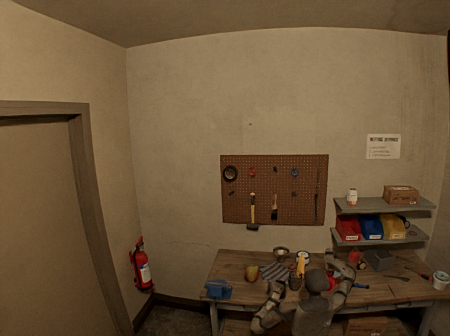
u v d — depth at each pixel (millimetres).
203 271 2077
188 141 1880
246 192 1831
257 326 1003
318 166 1683
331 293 1314
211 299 1296
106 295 1635
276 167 1746
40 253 1128
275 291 1176
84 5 1008
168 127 1894
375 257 1475
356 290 1298
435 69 1375
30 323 963
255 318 1053
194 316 2130
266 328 983
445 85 1376
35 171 1150
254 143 1775
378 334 1382
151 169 1994
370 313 1478
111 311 1669
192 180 1932
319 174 1691
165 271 2171
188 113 1839
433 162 1499
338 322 1648
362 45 1481
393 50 1433
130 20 1310
